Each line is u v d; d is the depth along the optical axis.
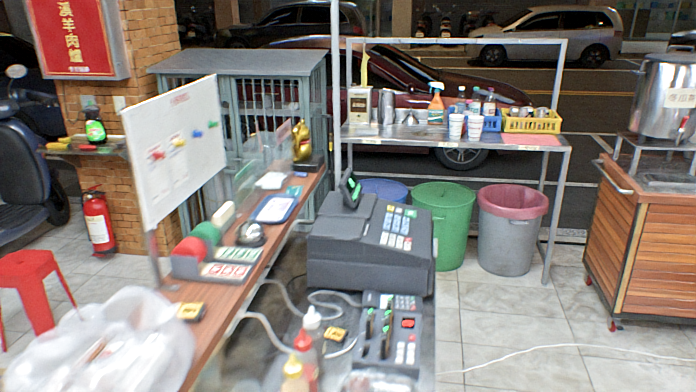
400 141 2.863
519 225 2.982
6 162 3.446
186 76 2.946
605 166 2.690
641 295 2.460
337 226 1.556
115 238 3.436
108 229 3.297
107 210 3.276
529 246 3.080
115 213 3.373
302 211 3.369
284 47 5.676
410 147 5.678
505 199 3.335
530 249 3.102
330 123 3.295
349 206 1.642
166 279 1.098
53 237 3.755
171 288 1.060
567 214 4.482
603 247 2.705
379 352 1.241
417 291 1.517
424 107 5.445
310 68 2.806
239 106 3.283
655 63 2.305
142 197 0.965
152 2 3.051
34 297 2.466
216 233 1.167
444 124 3.173
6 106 3.249
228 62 2.991
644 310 2.489
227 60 3.038
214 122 1.236
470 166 5.645
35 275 2.450
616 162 2.636
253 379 1.219
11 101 3.284
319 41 5.776
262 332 1.385
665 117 2.329
